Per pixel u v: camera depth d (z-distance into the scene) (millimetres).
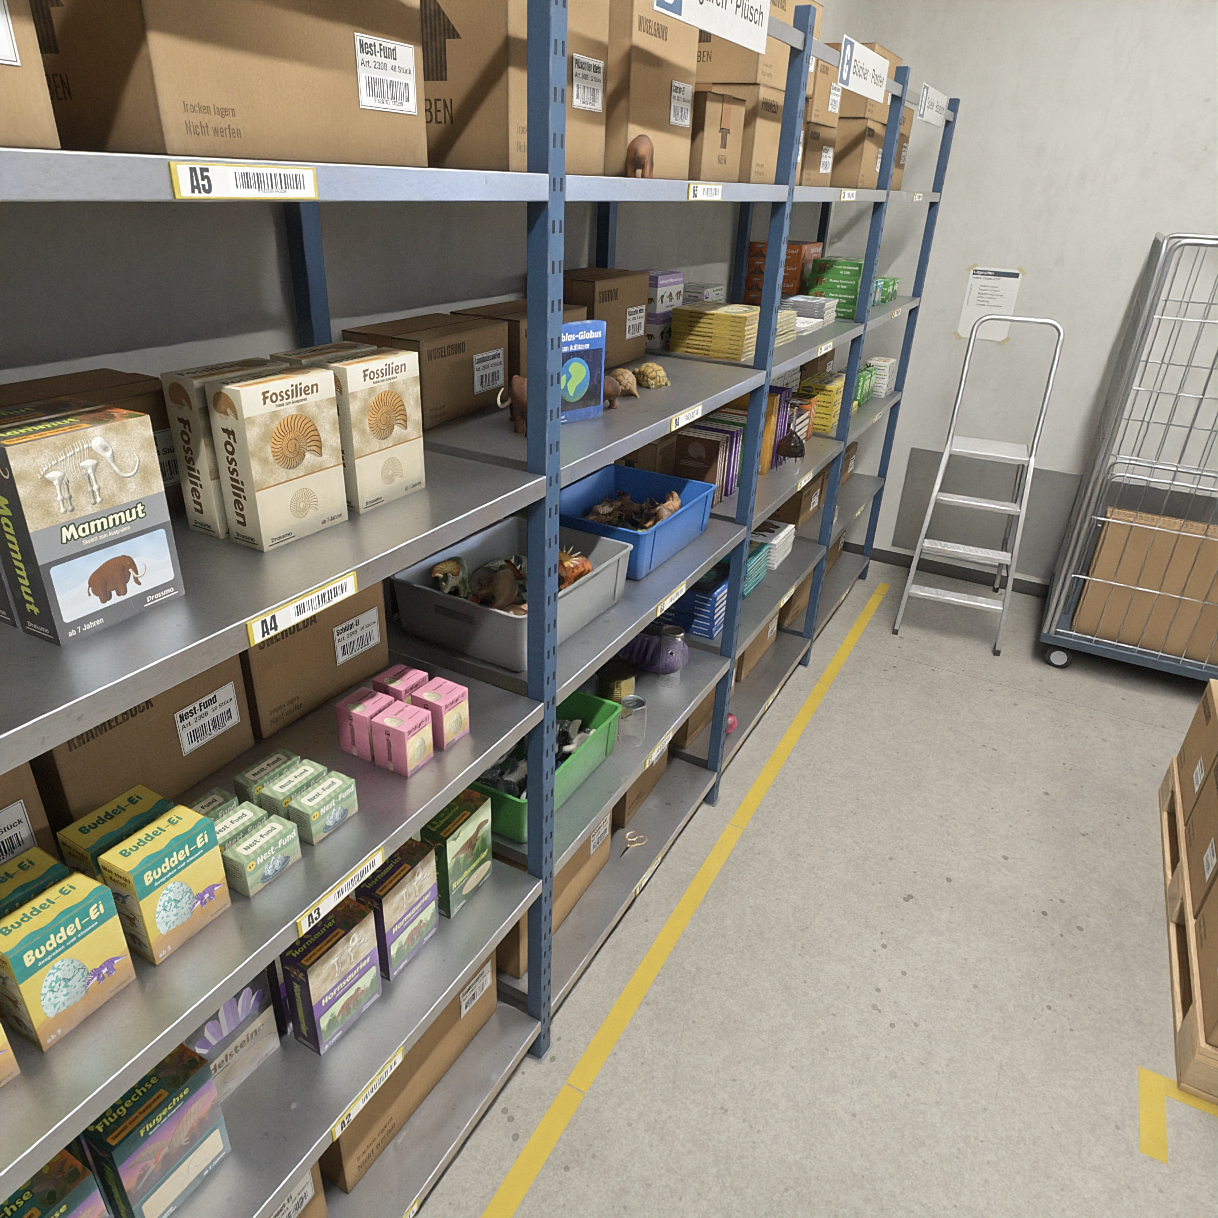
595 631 1694
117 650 775
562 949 1990
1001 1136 1771
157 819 969
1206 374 3525
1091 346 3678
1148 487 3713
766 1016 2003
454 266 1733
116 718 1085
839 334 2632
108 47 756
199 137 797
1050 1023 2018
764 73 1933
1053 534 4030
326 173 791
